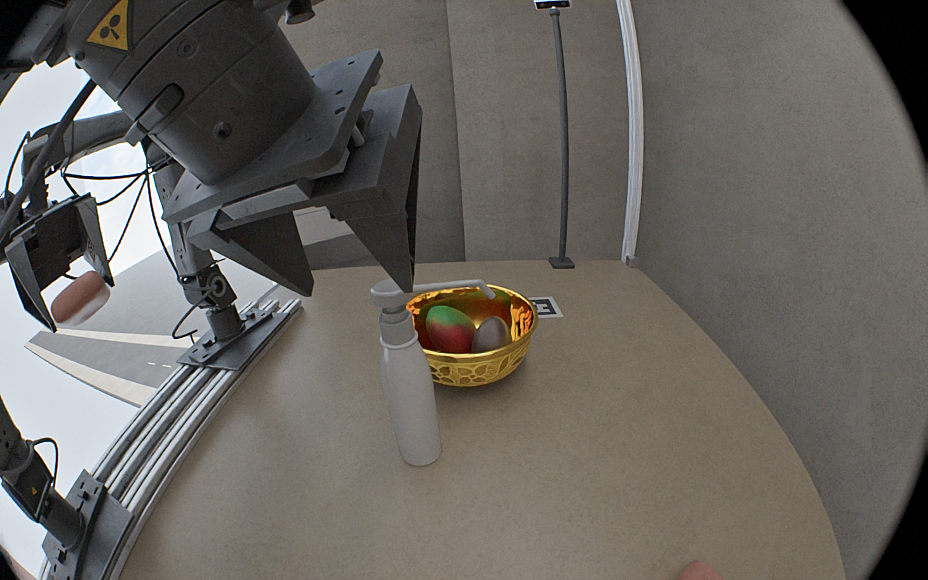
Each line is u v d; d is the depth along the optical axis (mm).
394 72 1498
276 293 788
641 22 727
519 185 1244
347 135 82
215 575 172
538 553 214
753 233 540
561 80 569
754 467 212
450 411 389
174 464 278
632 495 245
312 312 667
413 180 149
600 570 184
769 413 267
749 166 498
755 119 413
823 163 235
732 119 504
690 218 840
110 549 118
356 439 354
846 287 232
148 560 153
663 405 343
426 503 274
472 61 999
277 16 79
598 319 550
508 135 1145
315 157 75
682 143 789
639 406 351
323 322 622
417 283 760
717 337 732
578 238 1329
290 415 391
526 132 1130
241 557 200
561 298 636
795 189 351
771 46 226
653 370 406
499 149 1178
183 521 218
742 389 324
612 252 1340
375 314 636
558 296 645
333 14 1284
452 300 520
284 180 83
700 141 687
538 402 387
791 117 284
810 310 351
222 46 50
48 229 112
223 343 483
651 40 727
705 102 593
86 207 147
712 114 583
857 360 192
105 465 223
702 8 379
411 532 246
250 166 85
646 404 351
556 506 255
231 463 308
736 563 128
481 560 215
